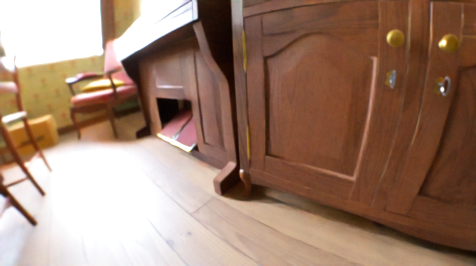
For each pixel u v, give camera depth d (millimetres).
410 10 202
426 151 250
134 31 700
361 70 304
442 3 161
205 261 395
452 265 228
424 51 210
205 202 636
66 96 1451
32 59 1192
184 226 516
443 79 200
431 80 216
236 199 652
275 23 382
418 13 194
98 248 373
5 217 350
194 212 583
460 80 182
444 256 259
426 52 209
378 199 342
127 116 2095
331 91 356
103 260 340
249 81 486
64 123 1472
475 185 185
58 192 582
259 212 580
